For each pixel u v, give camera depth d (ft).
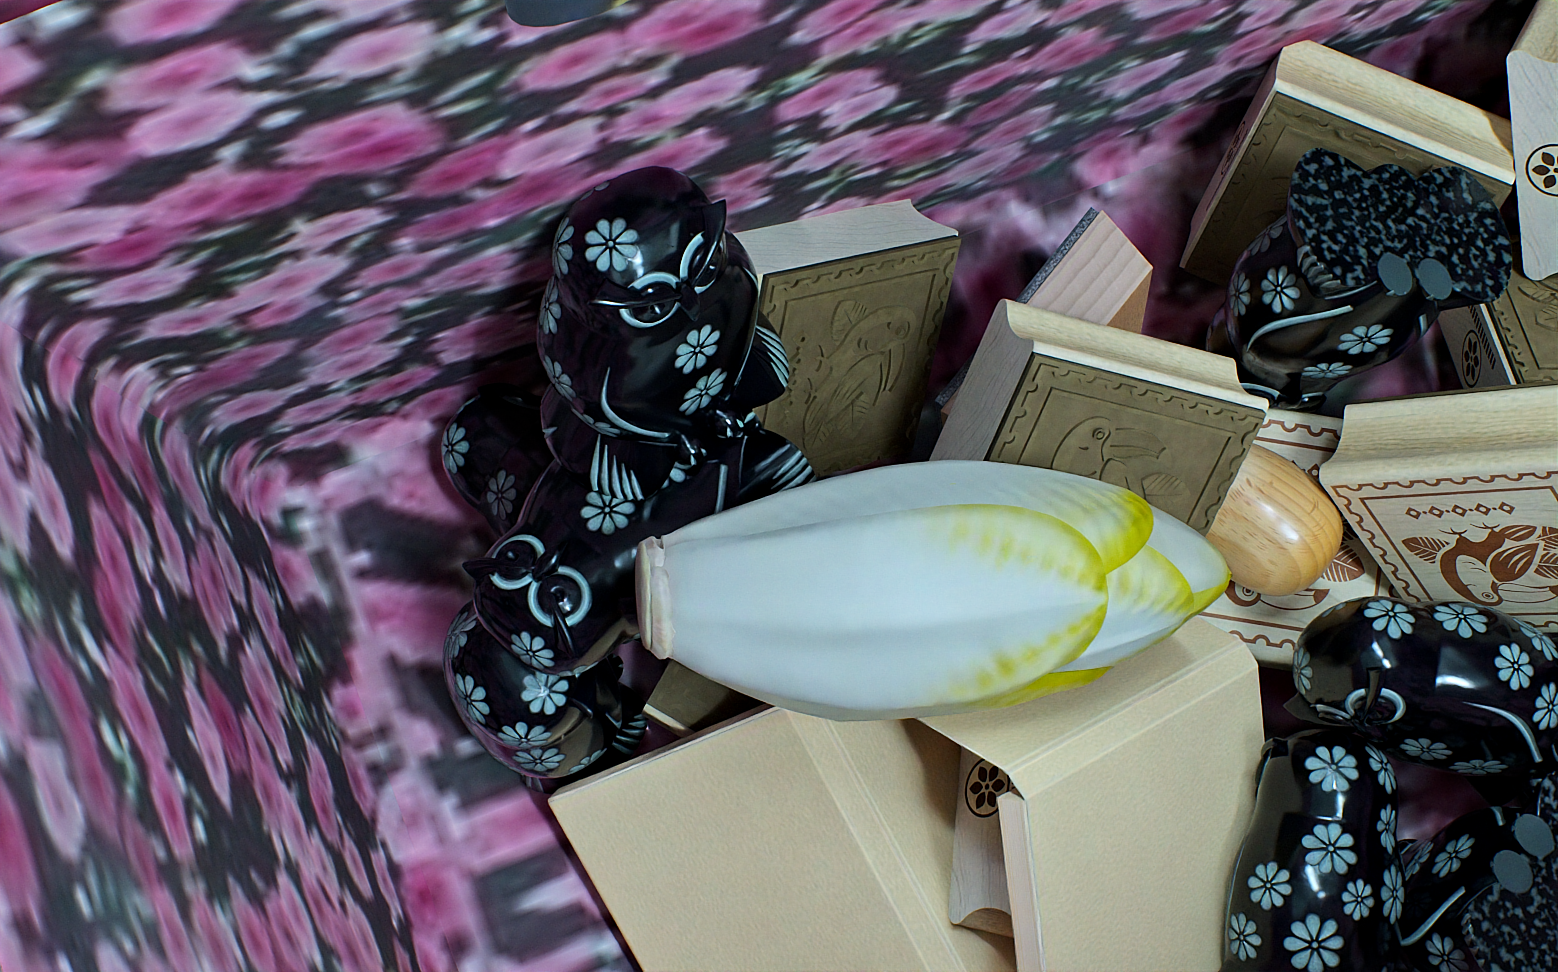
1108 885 1.664
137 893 1.121
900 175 1.774
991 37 1.490
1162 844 1.718
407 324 1.653
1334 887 1.702
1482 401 1.727
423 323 1.667
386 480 1.957
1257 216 1.882
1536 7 1.817
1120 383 1.655
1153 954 1.715
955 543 1.499
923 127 1.658
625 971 1.918
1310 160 1.729
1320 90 1.820
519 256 1.578
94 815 1.090
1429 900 1.762
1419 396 1.780
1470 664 1.712
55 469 1.274
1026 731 1.636
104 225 1.189
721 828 1.785
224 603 1.624
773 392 1.668
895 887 1.753
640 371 1.524
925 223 1.824
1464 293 1.720
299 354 1.610
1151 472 1.703
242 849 1.396
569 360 1.530
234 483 1.814
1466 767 1.788
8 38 0.914
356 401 1.814
